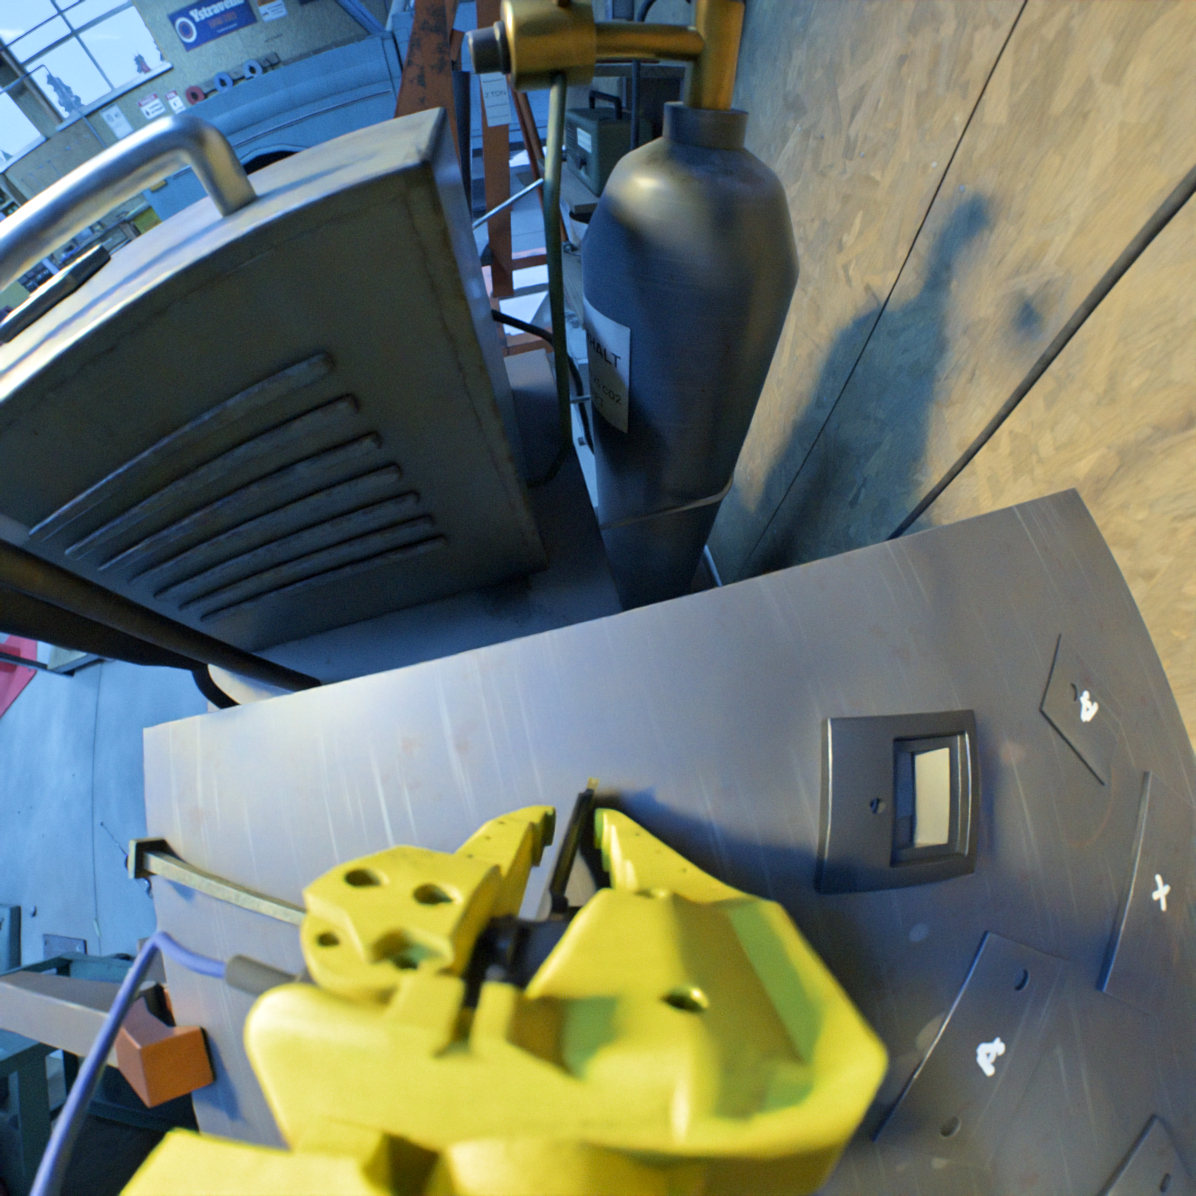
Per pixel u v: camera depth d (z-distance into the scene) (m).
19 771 0.787
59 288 0.123
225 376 0.136
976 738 0.116
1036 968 0.088
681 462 0.407
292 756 0.136
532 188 0.956
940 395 0.304
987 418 0.261
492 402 0.219
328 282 0.123
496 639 0.402
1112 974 0.077
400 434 0.216
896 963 0.102
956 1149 0.061
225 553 0.242
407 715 0.143
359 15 0.848
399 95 0.595
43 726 0.876
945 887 0.112
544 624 0.408
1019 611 0.154
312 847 0.123
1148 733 0.122
